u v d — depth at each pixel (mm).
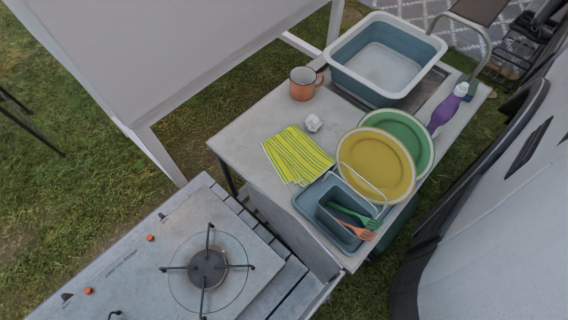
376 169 721
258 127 898
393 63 1072
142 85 870
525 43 2303
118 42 735
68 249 1449
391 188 710
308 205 767
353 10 2496
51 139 1794
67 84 2031
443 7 2536
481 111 1942
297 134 869
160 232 732
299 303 723
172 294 659
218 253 688
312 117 870
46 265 1416
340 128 899
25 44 2248
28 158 1714
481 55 2221
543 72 1169
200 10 865
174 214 757
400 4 2548
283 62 2155
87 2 628
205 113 1906
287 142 860
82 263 1422
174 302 652
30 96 1967
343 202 721
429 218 1044
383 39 1086
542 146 625
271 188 795
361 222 718
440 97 969
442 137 886
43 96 1973
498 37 2336
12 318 1296
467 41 2305
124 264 692
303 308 718
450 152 1773
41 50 2211
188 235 729
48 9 583
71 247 1462
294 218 525
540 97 903
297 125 903
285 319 705
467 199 873
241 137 878
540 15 1647
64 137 1798
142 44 789
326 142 872
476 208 731
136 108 904
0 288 1359
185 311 643
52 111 1885
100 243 1472
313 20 2418
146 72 853
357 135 700
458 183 986
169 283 670
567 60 993
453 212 859
